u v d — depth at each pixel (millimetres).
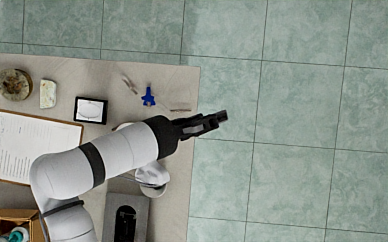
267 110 1959
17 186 1277
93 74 1233
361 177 1964
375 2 1889
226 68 1951
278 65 1937
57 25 1976
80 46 1979
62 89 1242
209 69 1956
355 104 1935
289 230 2006
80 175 583
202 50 1950
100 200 1267
